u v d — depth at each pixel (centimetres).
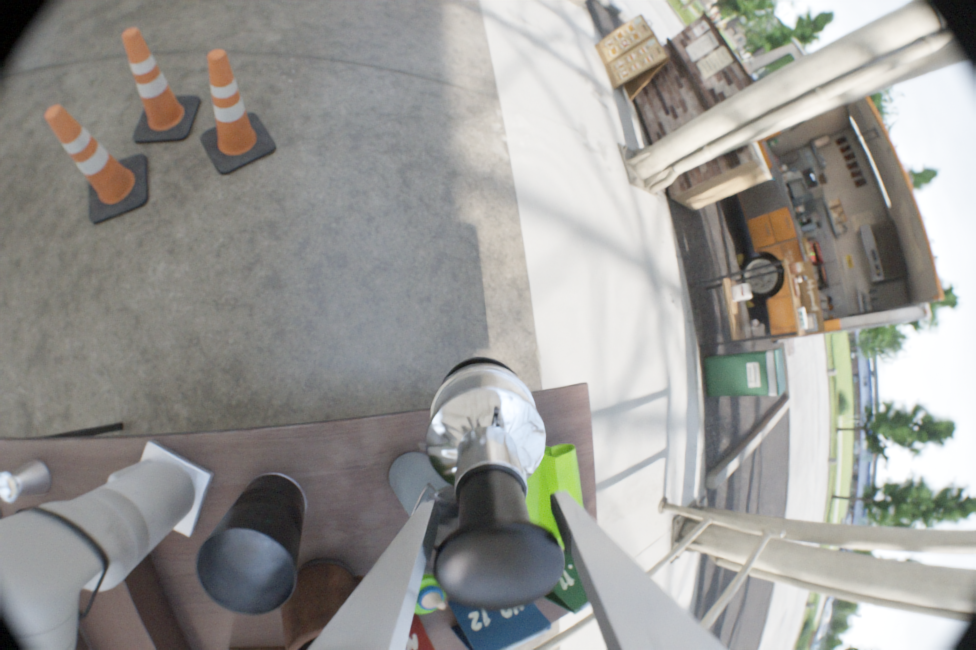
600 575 7.6
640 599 6.3
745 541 153.7
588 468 67.3
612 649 5.4
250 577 24.7
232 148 88.7
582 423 67.9
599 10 299.9
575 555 9.4
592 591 7.4
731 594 90.2
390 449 47.7
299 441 41.2
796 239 258.2
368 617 6.4
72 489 21.4
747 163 181.6
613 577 7.4
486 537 10.0
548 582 10.4
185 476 30.1
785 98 114.2
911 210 110.6
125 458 27.3
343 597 31.3
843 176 224.4
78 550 9.4
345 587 33.3
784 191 261.4
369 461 45.8
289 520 28.6
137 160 70.5
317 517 40.4
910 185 100.6
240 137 86.5
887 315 177.3
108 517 14.3
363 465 45.3
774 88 114.5
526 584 10.3
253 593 22.4
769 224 284.1
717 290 279.0
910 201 107.3
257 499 28.4
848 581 85.8
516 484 15.1
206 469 33.4
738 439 273.6
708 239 288.6
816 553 111.4
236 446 36.5
